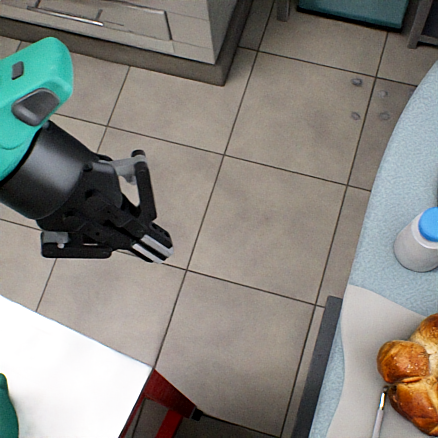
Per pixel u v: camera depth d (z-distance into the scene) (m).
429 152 0.964
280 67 2.039
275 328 1.803
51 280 1.880
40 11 1.805
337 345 0.894
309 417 1.682
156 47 1.902
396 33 2.051
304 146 1.957
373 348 0.885
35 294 1.871
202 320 1.821
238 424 1.735
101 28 1.891
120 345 1.814
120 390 1.031
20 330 1.068
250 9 2.106
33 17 1.942
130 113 2.022
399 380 0.828
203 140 1.981
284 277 1.844
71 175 0.555
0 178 0.540
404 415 0.838
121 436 1.036
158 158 1.972
